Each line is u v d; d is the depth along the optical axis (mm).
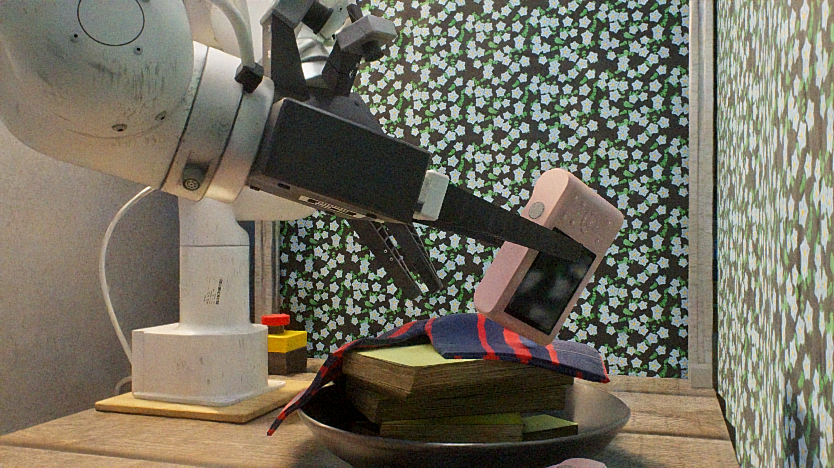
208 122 366
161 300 1420
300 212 943
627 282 1088
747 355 640
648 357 1077
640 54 1083
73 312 1214
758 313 603
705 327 1025
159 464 665
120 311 1316
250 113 379
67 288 1202
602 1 1099
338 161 372
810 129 370
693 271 1030
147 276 1382
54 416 1177
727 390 832
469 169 1157
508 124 1137
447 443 531
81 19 303
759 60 597
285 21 400
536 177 1126
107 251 1286
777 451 447
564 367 579
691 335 1031
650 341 1076
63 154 369
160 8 320
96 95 310
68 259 1204
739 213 686
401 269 610
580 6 1110
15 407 1108
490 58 1146
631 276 1086
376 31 615
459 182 1161
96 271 1261
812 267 365
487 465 540
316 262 1232
